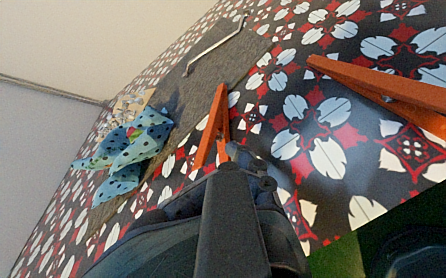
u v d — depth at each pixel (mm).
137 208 226
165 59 566
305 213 121
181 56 487
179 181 210
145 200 226
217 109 206
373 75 119
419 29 149
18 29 441
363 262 569
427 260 371
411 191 99
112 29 527
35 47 480
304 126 158
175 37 626
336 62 155
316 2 260
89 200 313
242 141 190
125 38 559
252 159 122
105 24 511
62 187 433
